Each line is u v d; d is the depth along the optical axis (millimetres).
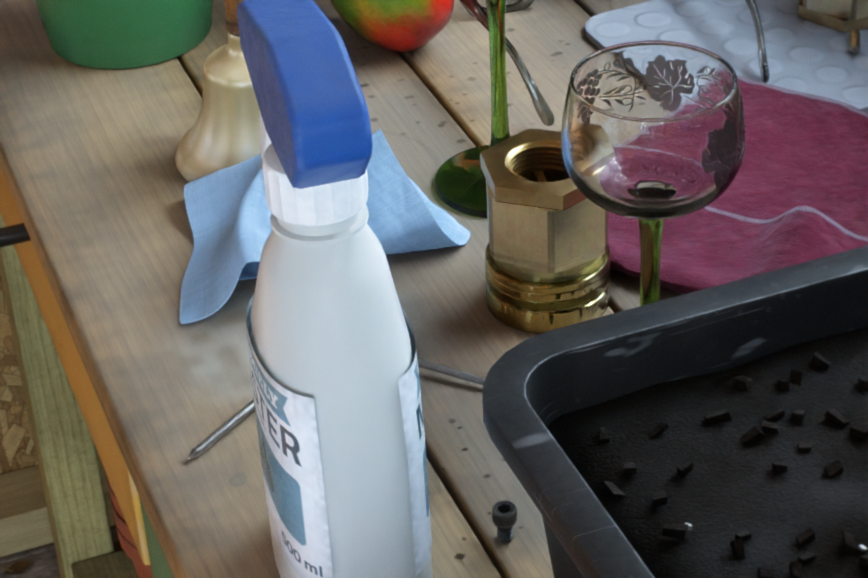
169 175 1012
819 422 678
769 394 690
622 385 693
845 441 670
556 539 673
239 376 870
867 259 716
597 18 1121
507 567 763
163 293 925
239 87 979
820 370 702
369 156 628
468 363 870
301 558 712
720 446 672
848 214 945
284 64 629
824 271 711
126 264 947
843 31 1092
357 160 627
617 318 693
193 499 804
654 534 639
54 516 1696
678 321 691
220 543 781
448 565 765
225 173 970
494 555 771
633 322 691
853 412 683
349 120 619
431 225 925
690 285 894
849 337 716
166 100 1076
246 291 923
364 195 666
